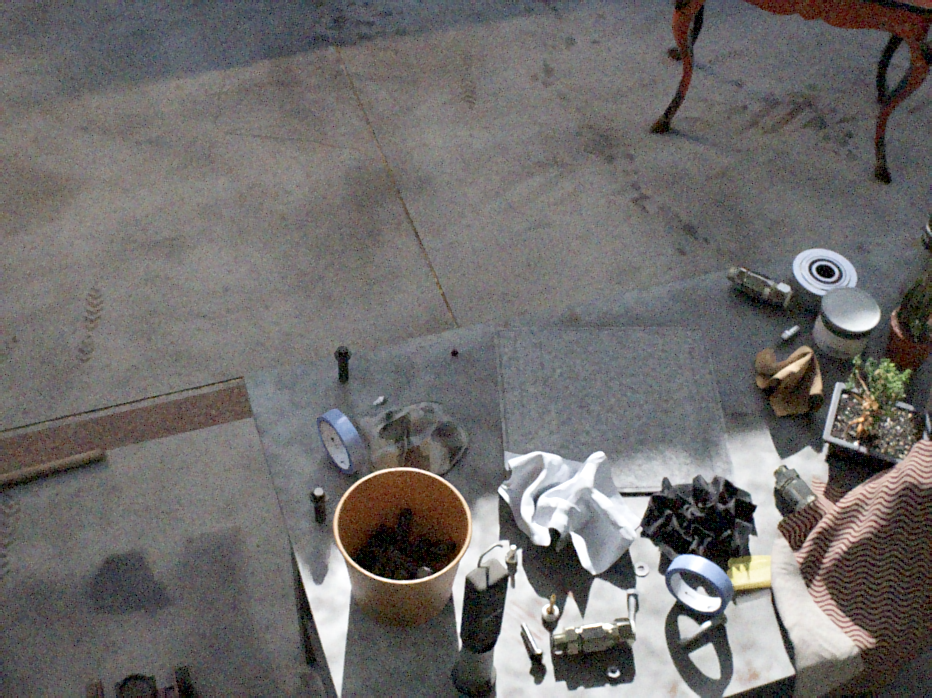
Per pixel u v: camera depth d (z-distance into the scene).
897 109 3.868
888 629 1.778
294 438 1.961
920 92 3.930
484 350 2.085
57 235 3.381
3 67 3.827
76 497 2.867
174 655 2.634
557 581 1.822
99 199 3.472
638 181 3.598
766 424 2.013
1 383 3.061
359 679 1.715
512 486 1.881
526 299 3.299
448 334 2.104
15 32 3.940
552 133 3.711
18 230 3.388
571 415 2.003
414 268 3.351
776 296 2.144
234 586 2.744
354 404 2.006
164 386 3.077
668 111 3.701
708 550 1.863
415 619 1.750
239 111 3.722
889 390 1.864
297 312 3.241
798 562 1.821
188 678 2.532
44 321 3.190
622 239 3.450
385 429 1.924
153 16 4.006
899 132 3.797
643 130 3.738
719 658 1.753
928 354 2.056
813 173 3.656
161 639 2.656
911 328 1.969
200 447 2.969
